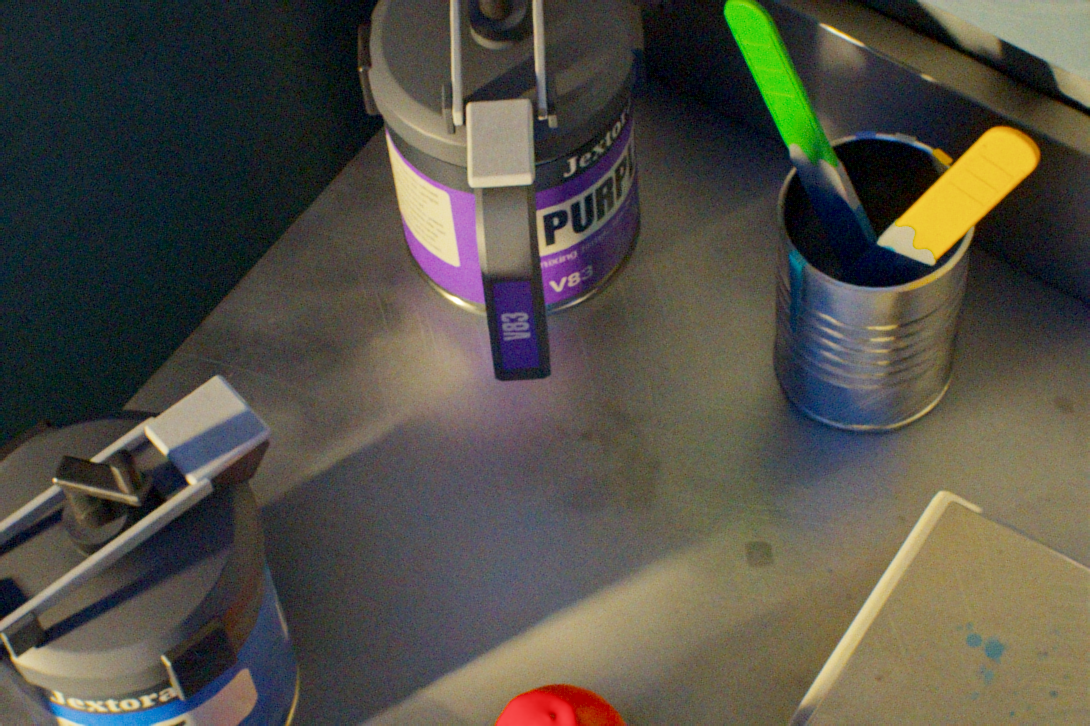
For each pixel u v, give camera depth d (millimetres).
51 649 938
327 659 1082
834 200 1060
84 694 948
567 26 1076
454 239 1125
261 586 989
